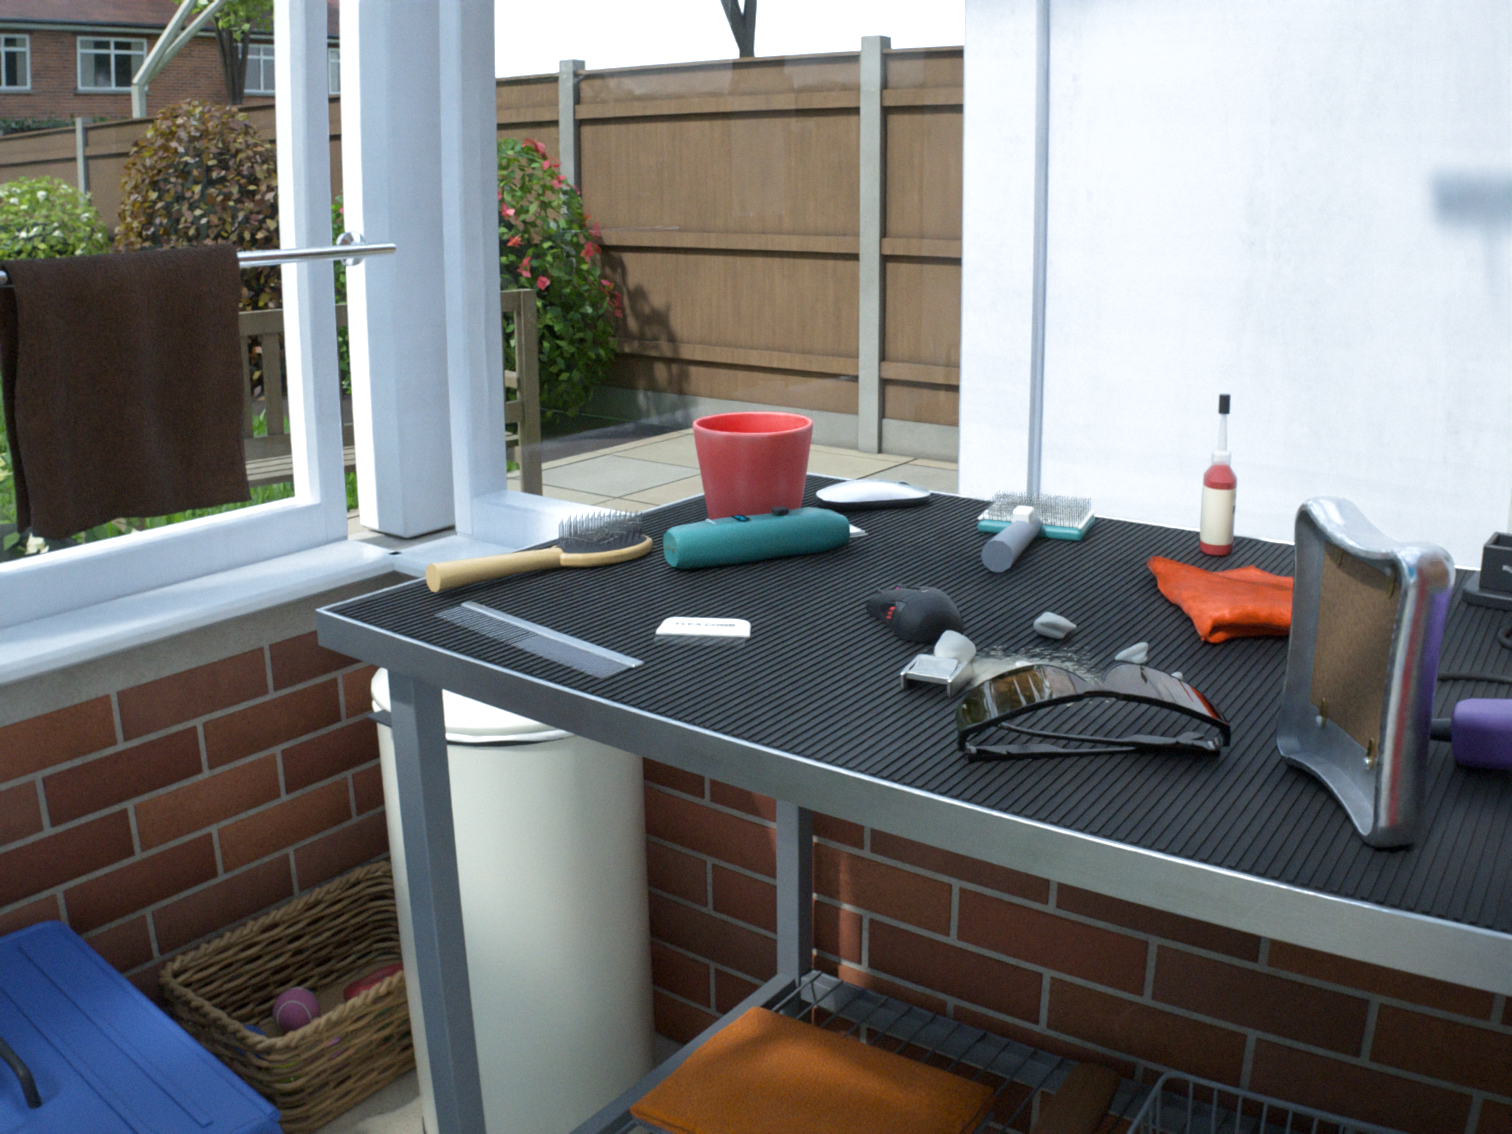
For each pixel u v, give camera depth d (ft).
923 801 2.209
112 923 4.953
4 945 4.370
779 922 4.789
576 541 3.548
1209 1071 4.098
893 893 4.727
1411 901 1.801
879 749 2.392
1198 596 3.065
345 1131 4.836
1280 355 4.091
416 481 6.517
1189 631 3.004
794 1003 4.811
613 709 2.595
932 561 3.589
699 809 5.208
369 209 6.302
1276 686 2.665
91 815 4.860
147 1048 3.874
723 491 3.786
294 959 5.600
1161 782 2.242
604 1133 3.932
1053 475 4.604
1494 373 3.722
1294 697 2.278
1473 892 1.818
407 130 6.235
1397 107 3.768
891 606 3.038
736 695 2.649
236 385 4.919
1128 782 2.237
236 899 5.442
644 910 4.720
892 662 2.834
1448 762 2.266
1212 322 4.203
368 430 6.546
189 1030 4.913
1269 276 4.074
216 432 4.879
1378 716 2.007
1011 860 2.127
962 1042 4.416
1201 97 4.108
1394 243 3.837
